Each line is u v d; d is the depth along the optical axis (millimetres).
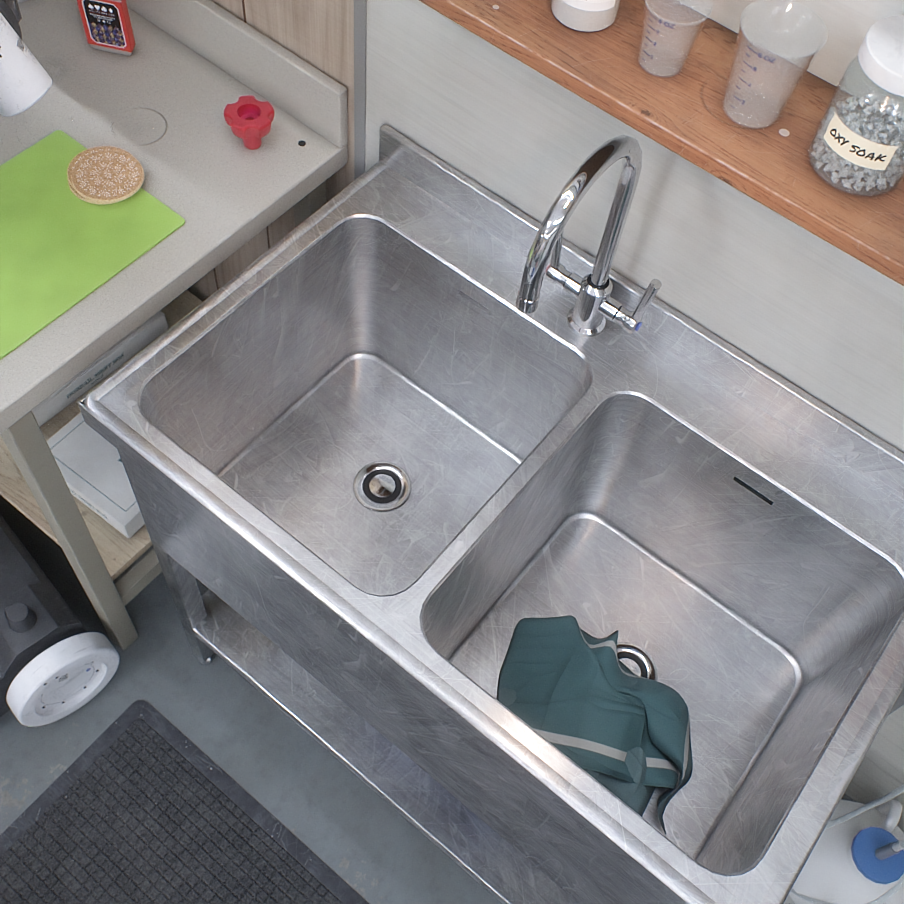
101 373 2108
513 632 1460
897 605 1259
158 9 1632
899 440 1265
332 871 1869
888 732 1699
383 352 1702
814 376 1284
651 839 1066
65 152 1508
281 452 1614
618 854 1080
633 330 1344
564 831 1170
